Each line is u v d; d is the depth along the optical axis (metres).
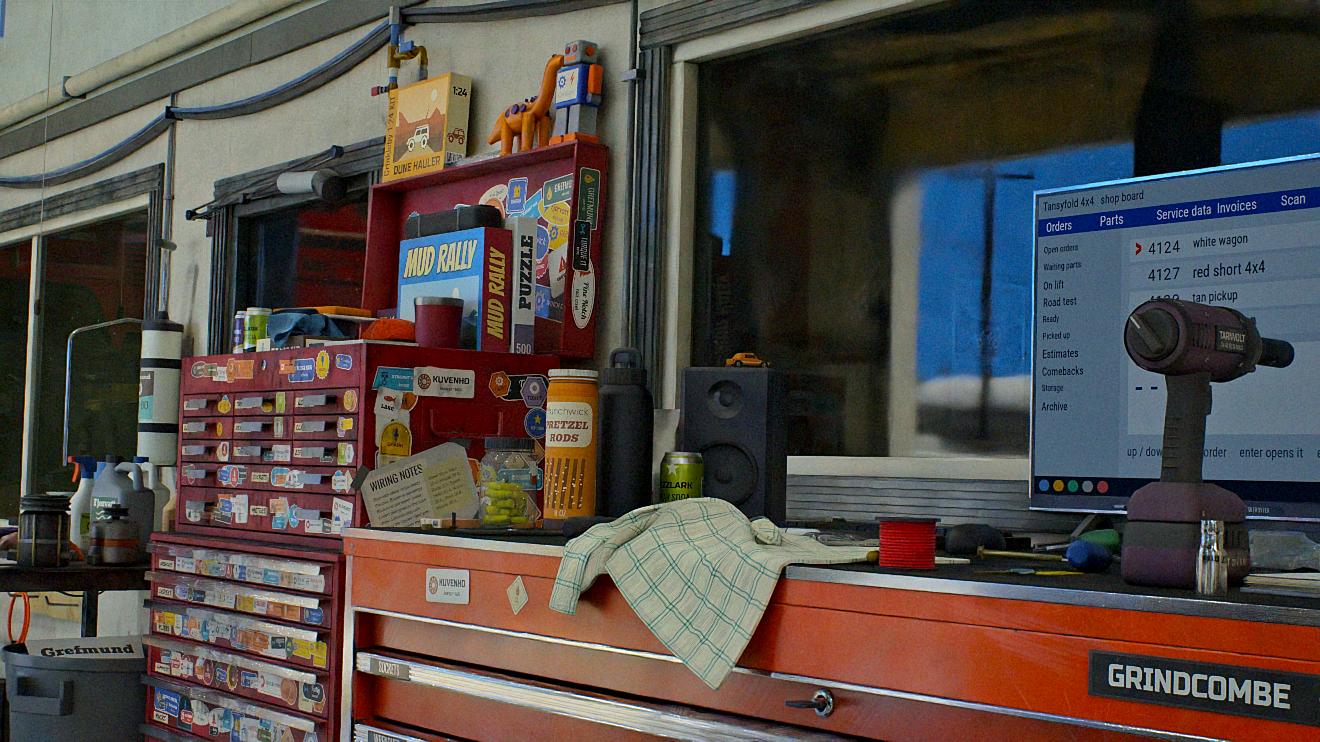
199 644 4.075
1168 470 1.679
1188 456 1.677
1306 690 1.412
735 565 1.959
